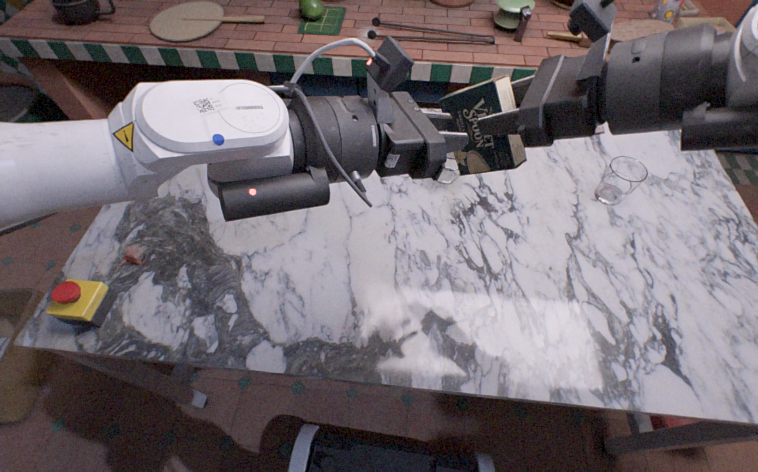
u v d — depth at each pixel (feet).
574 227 2.661
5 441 4.049
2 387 3.875
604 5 1.039
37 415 4.194
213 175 1.136
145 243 2.574
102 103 4.785
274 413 4.212
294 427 4.135
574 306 2.323
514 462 3.956
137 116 0.859
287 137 1.072
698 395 2.034
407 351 2.163
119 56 3.813
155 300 2.337
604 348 2.176
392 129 1.263
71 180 0.852
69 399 4.288
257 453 3.992
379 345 2.182
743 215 2.726
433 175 1.355
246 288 2.385
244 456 3.976
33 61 4.059
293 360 2.132
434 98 3.978
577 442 4.060
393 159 1.267
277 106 1.006
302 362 2.126
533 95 1.287
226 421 4.165
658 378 2.083
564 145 3.134
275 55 3.637
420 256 2.522
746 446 4.044
